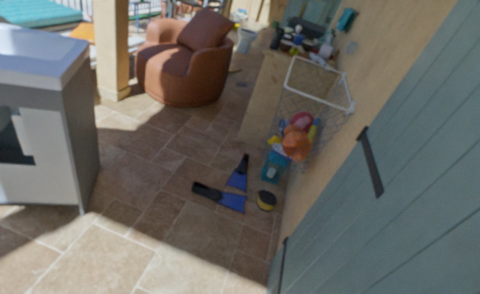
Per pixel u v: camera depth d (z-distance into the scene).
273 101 2.117
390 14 1.214
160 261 1.345
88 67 1.247
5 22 1.464
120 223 1.454
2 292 1.056
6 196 1.250
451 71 0.562
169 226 1.525
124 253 1.327
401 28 1.014
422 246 0.452
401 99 0.737
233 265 1.437
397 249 0.512
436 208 0.455
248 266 1.456
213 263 1.415
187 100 2.556
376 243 0.588
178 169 1.923
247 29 4.722
